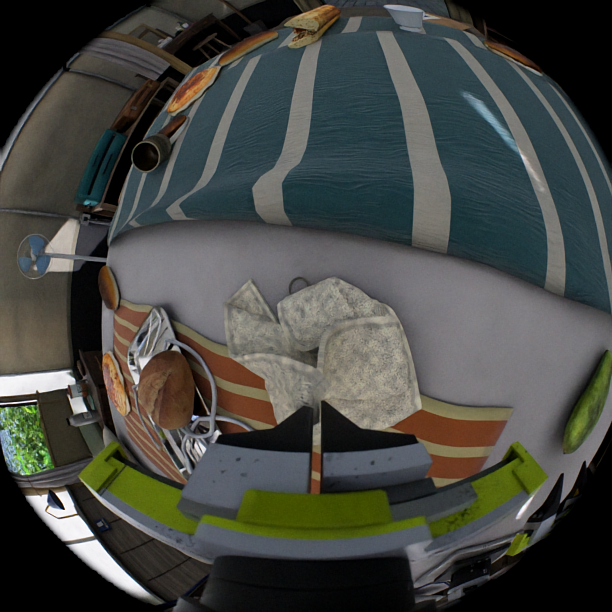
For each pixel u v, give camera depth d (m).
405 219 0.172
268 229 0.263
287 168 0.220
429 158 0.173
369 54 0.186
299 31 0.189
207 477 0.051
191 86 0.331
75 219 1.047
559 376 0.113
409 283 0.199
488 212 0.138
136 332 0.411
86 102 0.512
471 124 0.147
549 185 0.106
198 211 0.253
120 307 0.457
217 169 0.298
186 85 0.344
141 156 0.343
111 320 0.504
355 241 0.221
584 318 0.094
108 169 0.913
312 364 0.215
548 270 0.117
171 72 1.079
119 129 0.956
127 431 0.519
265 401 0.264
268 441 0.075
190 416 0.283
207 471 0.054
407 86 0.174
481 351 0.167
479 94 0.126
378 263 0.211
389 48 0.168
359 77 0.200
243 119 0.284
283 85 0.253
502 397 0.152
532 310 0.140
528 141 0.108
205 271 0.309
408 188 0.163
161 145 0.323
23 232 0.552
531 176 0.119
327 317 0.194
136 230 0.427
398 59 0.168
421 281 0.194
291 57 0.247
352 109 0.209
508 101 0.102
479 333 0.169
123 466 0.052
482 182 0.144
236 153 0.284
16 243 0.499
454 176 0.154
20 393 0.465
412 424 0.192
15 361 0.549
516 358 0.148
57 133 0.440
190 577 0.225
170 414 0.245
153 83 0.795
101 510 0.316
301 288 0.245
